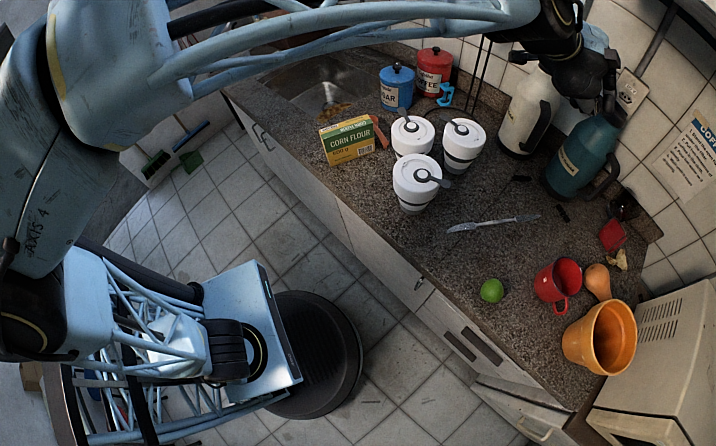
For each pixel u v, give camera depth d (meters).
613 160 0.367
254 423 1.102
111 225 1.703
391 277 1.025
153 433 0.251
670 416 0.155
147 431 0.241
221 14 0.072
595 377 0.385
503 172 0.599
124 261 0.378
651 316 0.363
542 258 0.506
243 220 1.602
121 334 0.145
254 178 1.737
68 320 0.092
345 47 0.130
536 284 0.472
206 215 1.642
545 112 0.424
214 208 1.660
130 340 0.155
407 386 1.174
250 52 0.967
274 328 0.599
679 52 0.159
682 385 0.168
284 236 1.538
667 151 0.320
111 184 0.072
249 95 0.796
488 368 0.856
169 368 0.276
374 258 1.019
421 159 0.477
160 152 1.614
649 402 0.222
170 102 0.074
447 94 0.728
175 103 0.080
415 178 0.464
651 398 0.224
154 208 1.719
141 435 0.228
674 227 0.388
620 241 0.468
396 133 0.507
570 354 0.386
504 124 0.573
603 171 0.518
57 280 0.077
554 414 0.451
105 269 0.156
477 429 1.047
